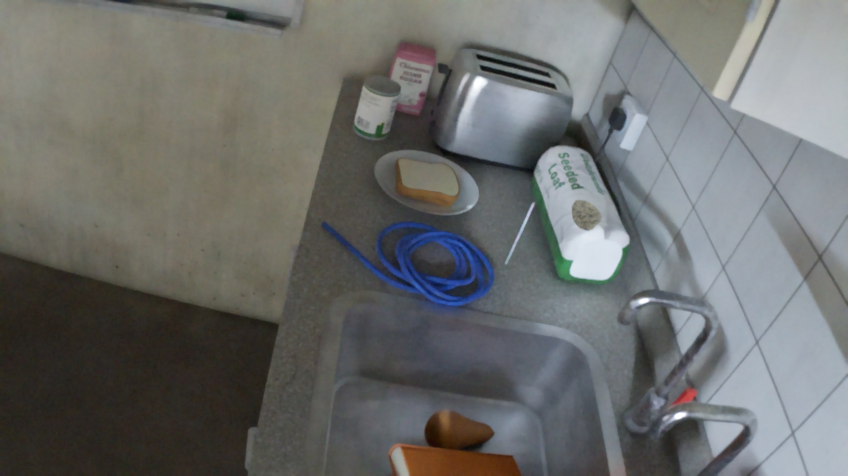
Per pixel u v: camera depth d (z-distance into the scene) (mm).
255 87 1523
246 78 1507
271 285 1928
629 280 1132
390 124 1303
